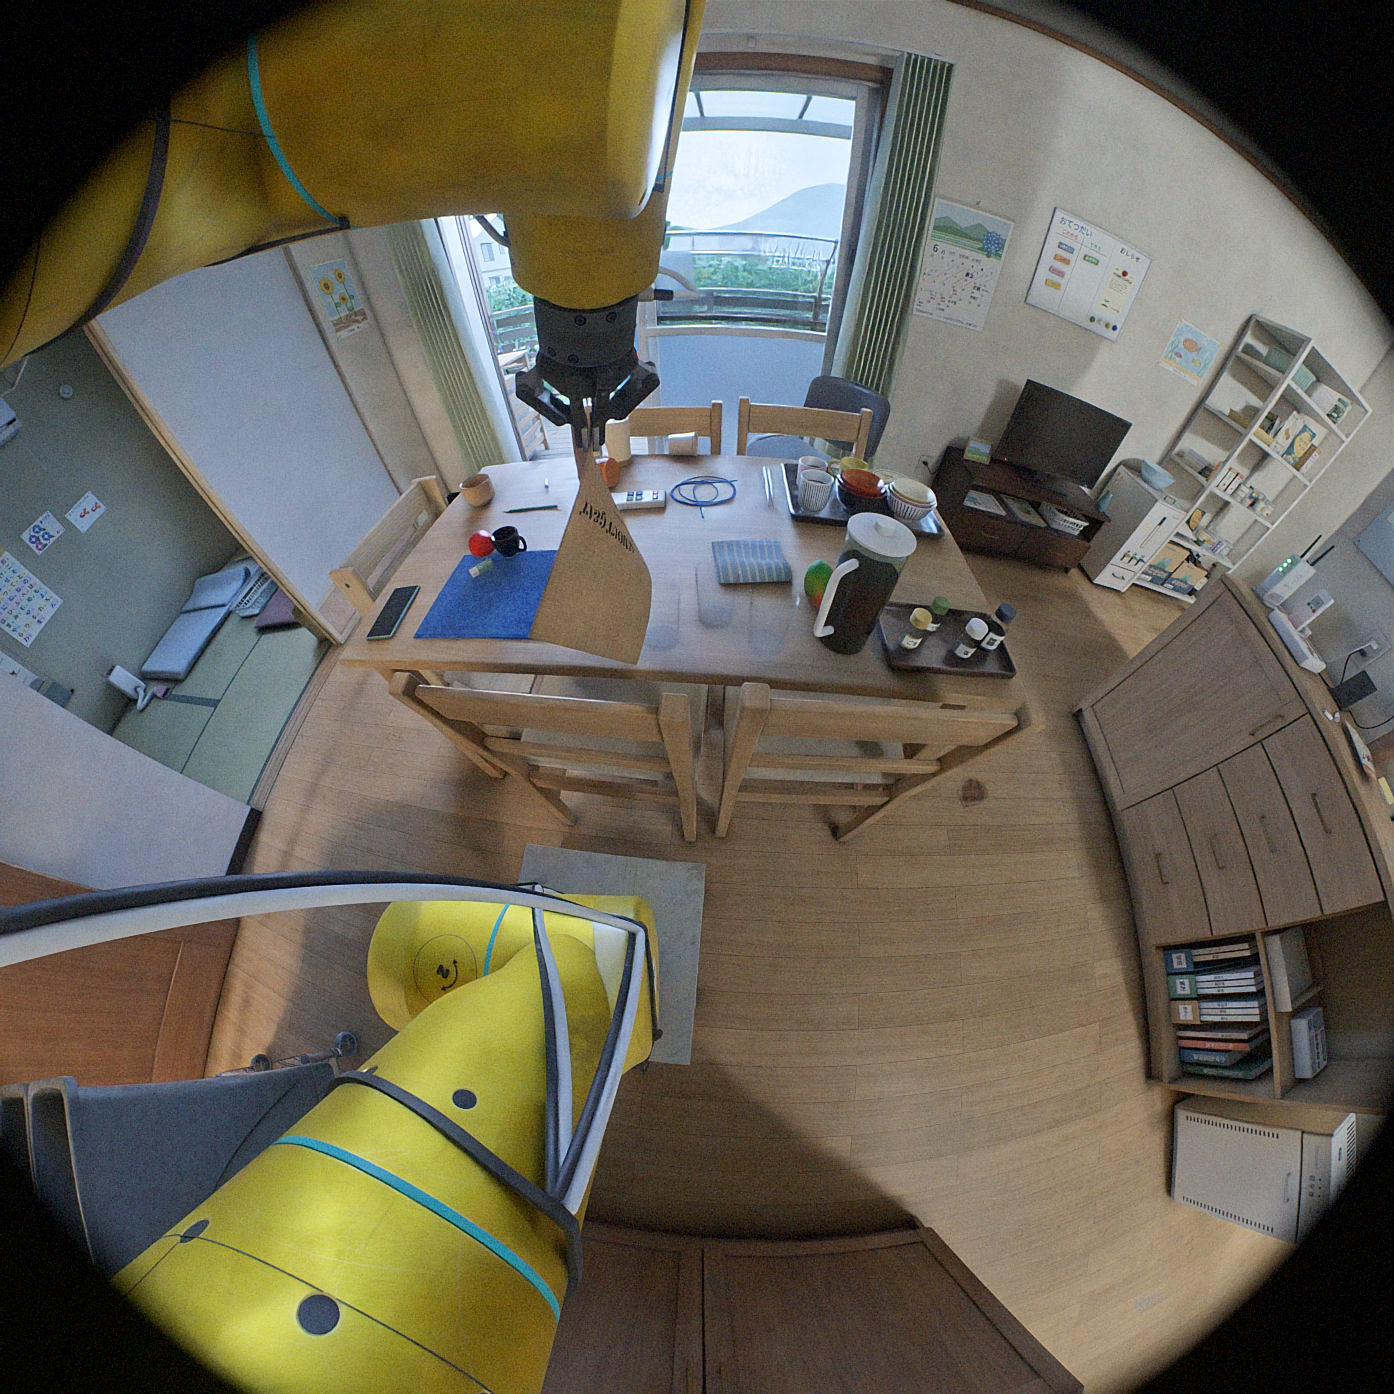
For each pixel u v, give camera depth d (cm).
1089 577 196.1
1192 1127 43.1
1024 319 111.5
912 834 120.8
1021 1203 53.4
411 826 125.9
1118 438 126.8
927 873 113.7
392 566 91.5
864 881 114.1
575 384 25.5
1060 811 119.9
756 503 90.9
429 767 138.1
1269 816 49.8
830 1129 76.9
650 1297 37.9
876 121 60.0
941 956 99.8
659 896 60.7
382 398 159.2
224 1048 74.3
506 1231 5.2
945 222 87.2
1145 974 82.4
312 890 7.1
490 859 120.5
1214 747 71.1
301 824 124.7
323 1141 5.2
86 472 98.0
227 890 5.2
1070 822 117.2
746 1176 71.2
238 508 102.0
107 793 60.3
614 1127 79.5
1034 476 165.6
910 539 47.3
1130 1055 69.9
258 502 110.5
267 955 96.4
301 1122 5.8
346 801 130.5
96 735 57.3
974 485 197.2
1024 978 92.2
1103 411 119.5
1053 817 119.0
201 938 82.5
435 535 91.3
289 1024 84.9
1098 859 108.4
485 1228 5.0
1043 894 105.3
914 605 69.1
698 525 85.9
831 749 88.0
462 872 118.0
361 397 145.3
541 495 97.4
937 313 123.6
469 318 144.5
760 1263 48.5
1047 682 151.3
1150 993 77.6
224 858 105.6
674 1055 48.0
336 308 107.9
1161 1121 53.1
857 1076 84.4
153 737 149.0
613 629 48.3
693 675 64.3
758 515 87.9
